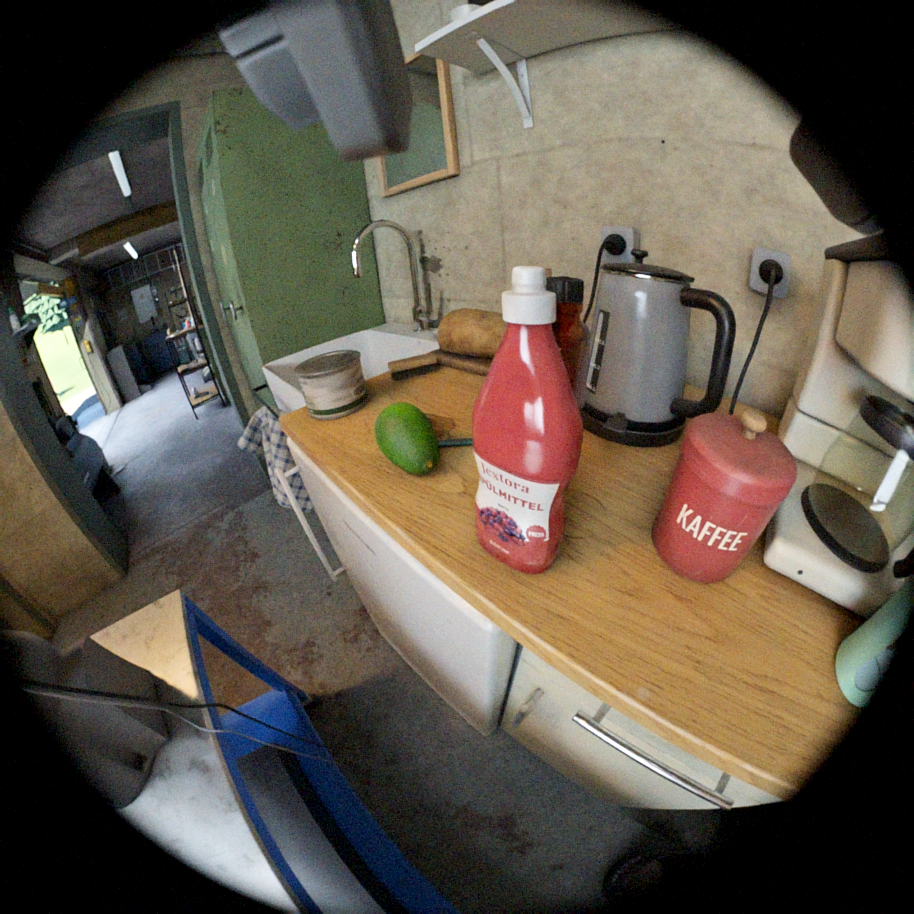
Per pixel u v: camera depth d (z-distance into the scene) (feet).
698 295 0.902
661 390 1.156
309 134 2.283
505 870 1.254
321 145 2.433
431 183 2.446
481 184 2.135
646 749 0.768
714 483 0.594
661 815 1.361
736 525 0.585
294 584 4.052
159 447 7.970
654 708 0.490
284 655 3.170
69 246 5.774
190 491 5.979
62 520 2.934
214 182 2.183
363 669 3.067
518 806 1.777
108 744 0.525
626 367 1.173
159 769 0.628
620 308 1.098
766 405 1.428
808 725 0.293
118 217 6.780
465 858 1.389
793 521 0.658
